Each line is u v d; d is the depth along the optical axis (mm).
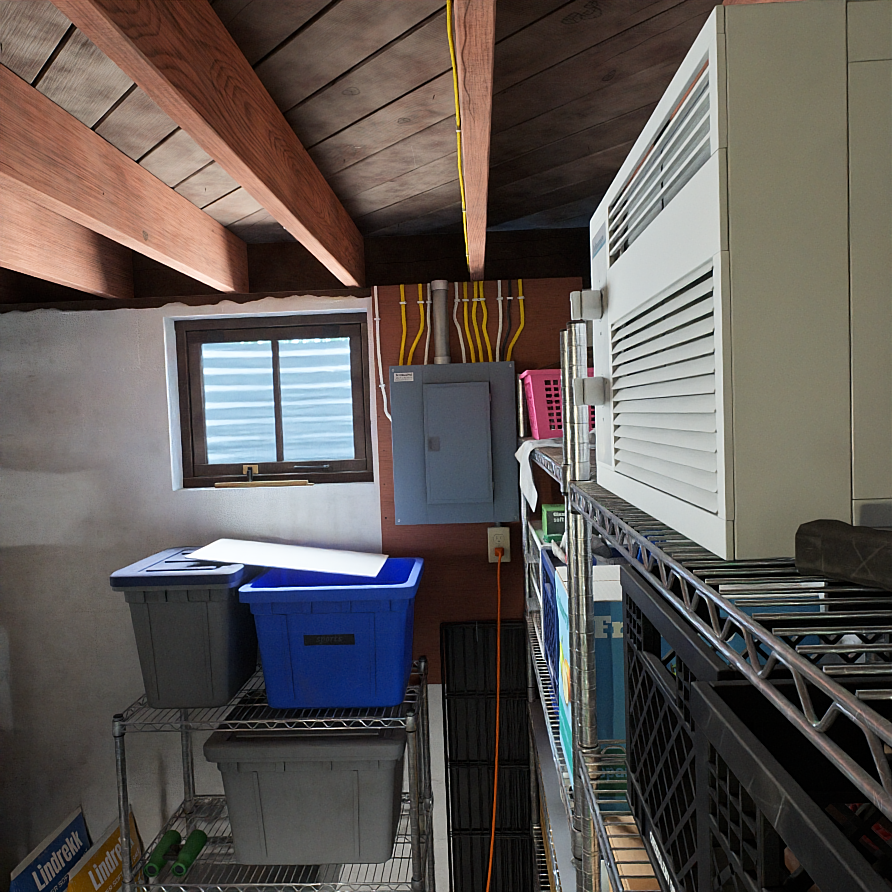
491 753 2363
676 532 542
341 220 2044
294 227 1586
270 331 2452
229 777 1988
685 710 553
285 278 2466
